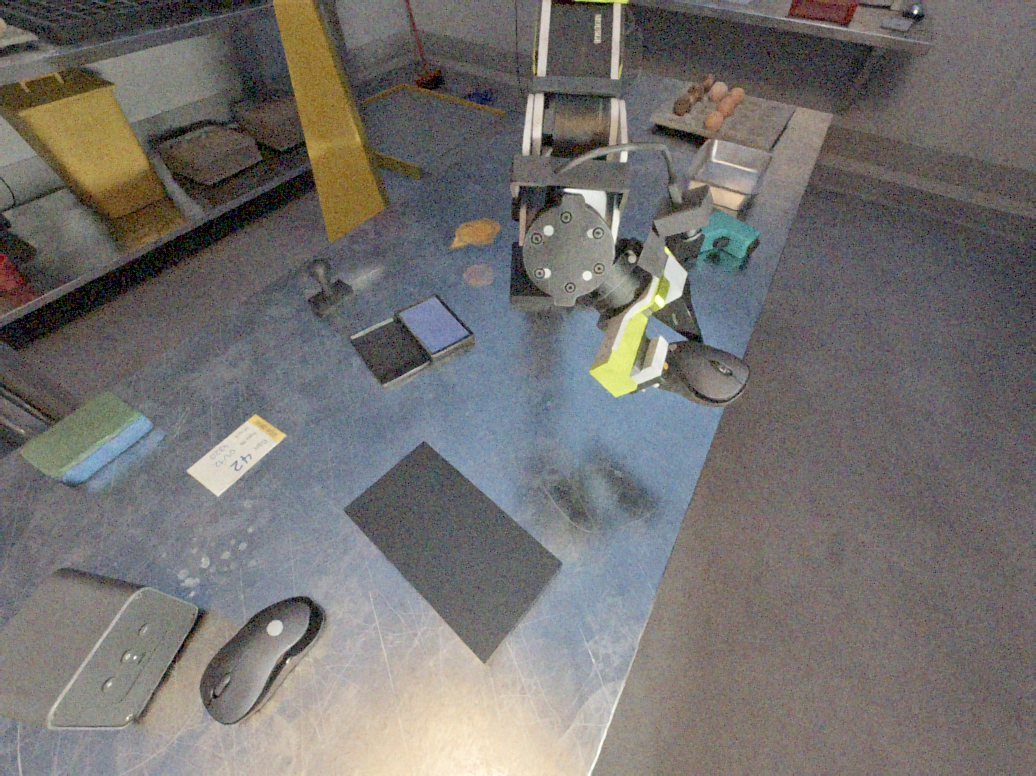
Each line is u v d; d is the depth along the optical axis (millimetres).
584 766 354
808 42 2306
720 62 2551
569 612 424
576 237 290
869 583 1251
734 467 1468
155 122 2277
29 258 1686
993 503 1418
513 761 355
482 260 763
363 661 393
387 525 442
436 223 830
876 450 1528
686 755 1003
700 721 1043
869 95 2321
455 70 3432
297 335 638
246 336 634
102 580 346
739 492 1413
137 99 2185
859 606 1212
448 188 911
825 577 1257
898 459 1509
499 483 505
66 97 1572
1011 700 1089
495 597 404
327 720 367
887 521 1368
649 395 591
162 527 461
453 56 3359
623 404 580
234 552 448
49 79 1668
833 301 2020
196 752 352
